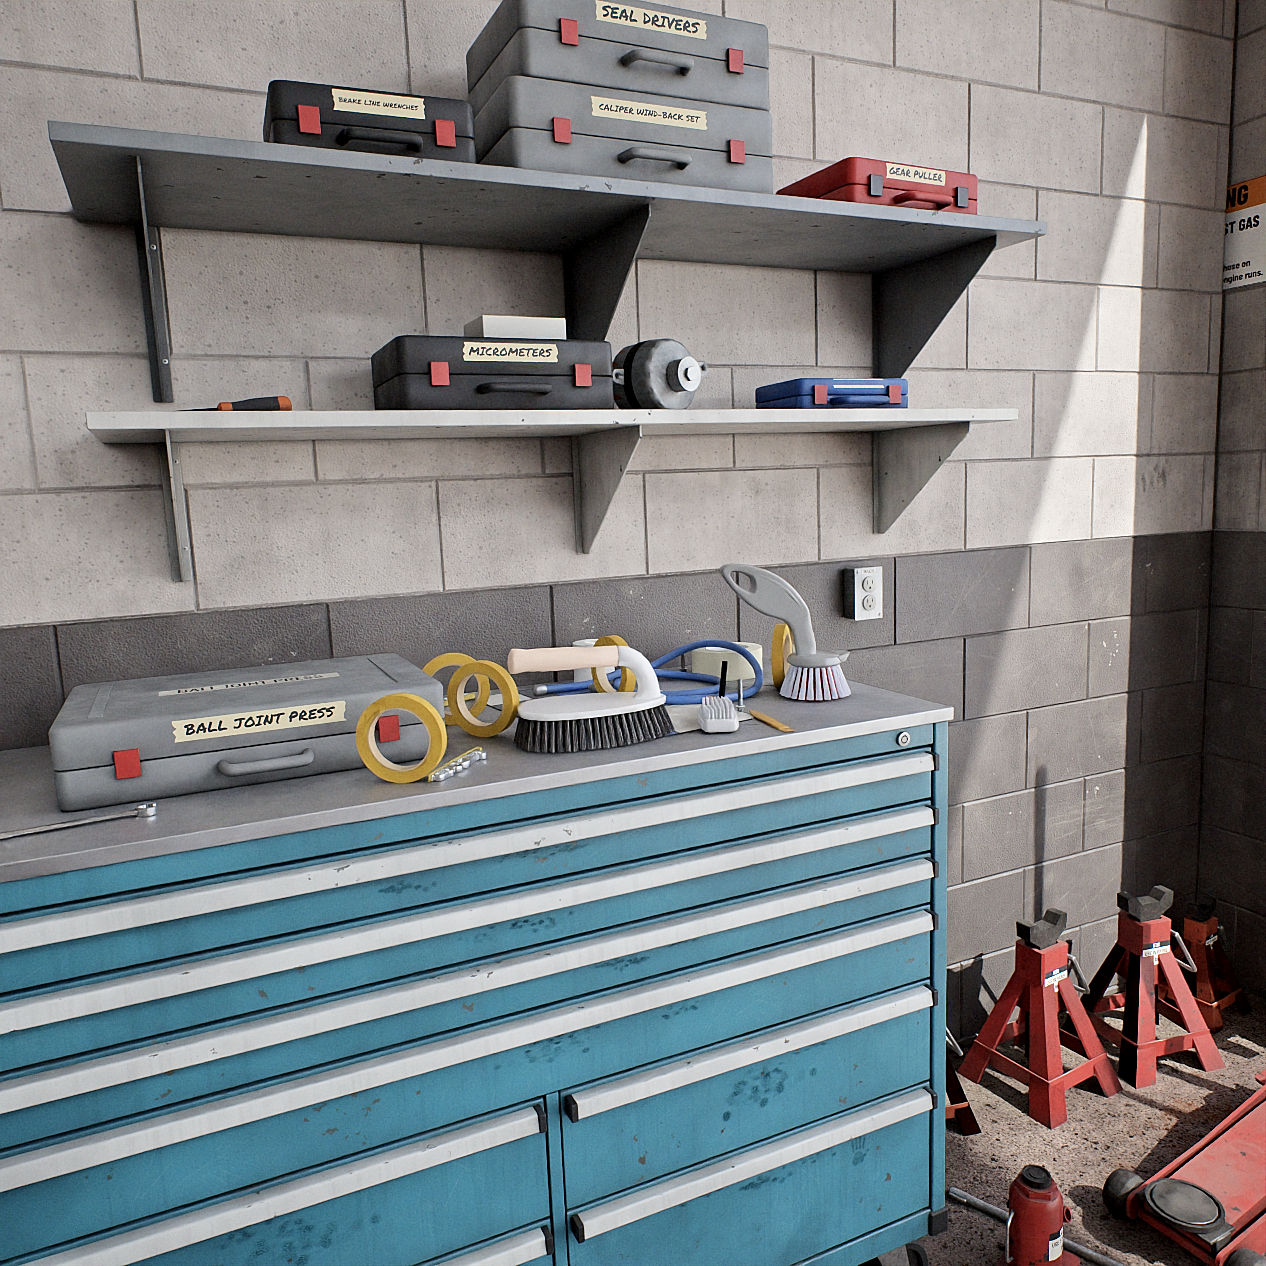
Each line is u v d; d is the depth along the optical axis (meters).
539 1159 1.290
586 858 1.268
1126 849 2.581
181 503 1.544
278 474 1.601
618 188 1.413
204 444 1.551
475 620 1.770
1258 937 2.573
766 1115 1.439
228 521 1.578
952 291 1.856
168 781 1.179
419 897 1.180
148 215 1.428
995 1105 2.190
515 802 1.216
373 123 1.317
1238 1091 2.205
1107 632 2.457
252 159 1.213
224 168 1.241
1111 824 2.544
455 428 1.472
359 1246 1.198
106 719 1.166
